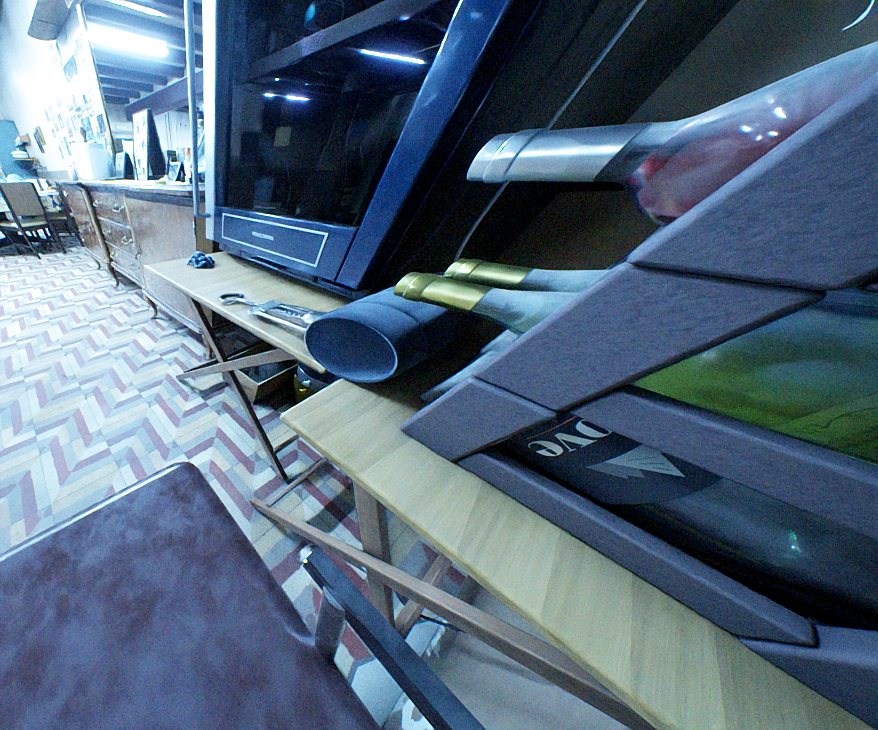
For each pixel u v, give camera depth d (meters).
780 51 0.348
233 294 0.499
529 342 0.143
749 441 0.105
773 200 0.082
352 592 0.180
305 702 0.230
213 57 0.435
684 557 0.138
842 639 0.111
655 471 0.144
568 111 0.320
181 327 1.562
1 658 0.261
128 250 1.507
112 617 0.283
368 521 0.332
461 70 0.221
